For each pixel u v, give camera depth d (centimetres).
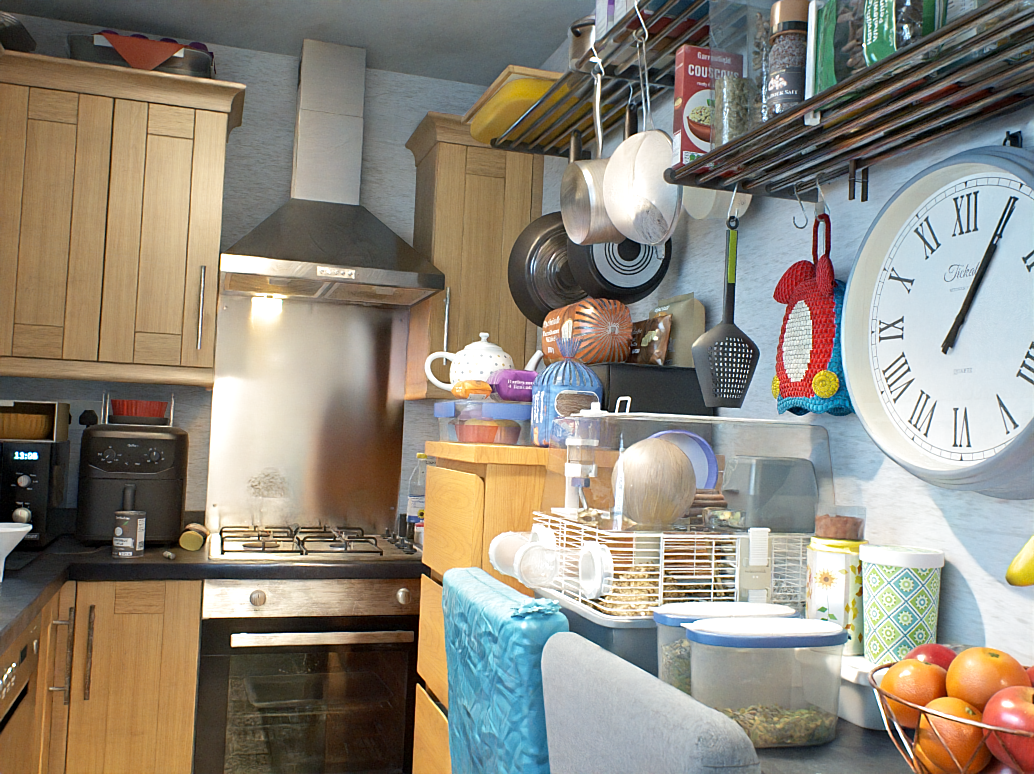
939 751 89.2
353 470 307.6
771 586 139.8
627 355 192.2
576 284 218.1
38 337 252.6
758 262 176.8
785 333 151.3
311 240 267.4
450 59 303.5
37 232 253.4
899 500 137.5
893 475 139.0
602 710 100.3
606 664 102.9
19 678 176.4
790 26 124.0
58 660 226.2
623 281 199.7
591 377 186.1
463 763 149.8
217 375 296.0
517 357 292.2
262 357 300.3
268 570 239.3
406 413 313.8
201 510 292.3
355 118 295.0
